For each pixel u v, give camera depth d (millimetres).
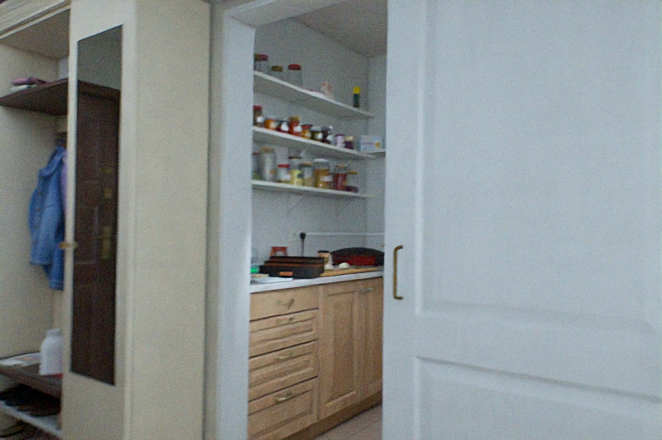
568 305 1335
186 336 2125
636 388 1243
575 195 1330
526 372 1390
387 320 1639
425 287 1573
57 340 2406
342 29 3712
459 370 1507
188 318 2133
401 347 1608
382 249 3971
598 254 1297
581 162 1324
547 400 1360
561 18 1359
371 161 4269
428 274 1566
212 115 2217
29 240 2809
